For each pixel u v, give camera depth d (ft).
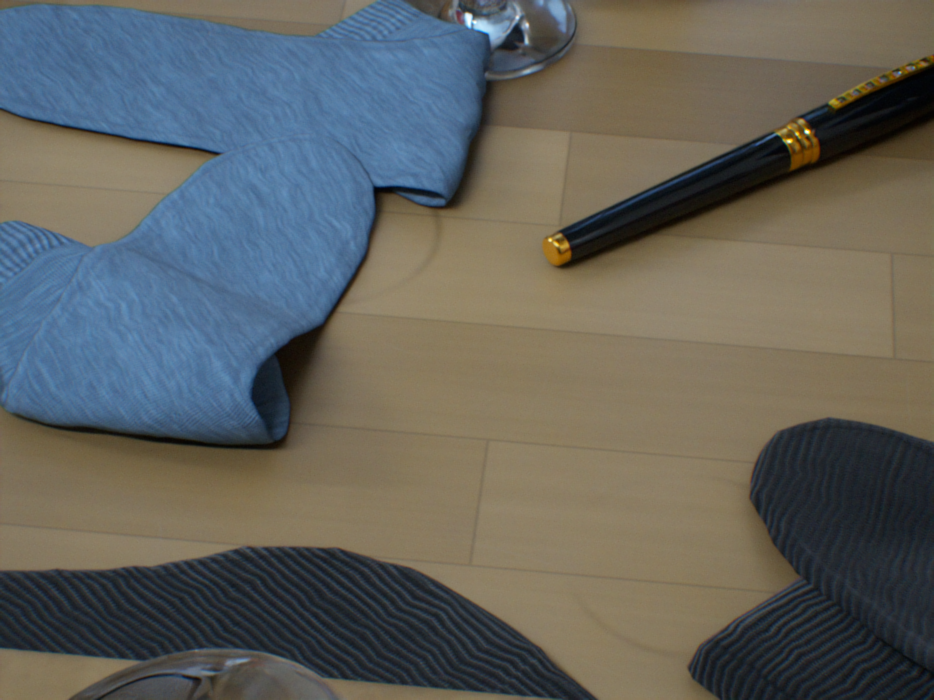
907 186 2.371
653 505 2.055
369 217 2.300
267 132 2.389
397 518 2.037
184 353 2.069
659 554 2.015
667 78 2.487
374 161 2.352
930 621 1.918
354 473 2.074
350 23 2.521
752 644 1.904
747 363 2.184
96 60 2.468
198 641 1.923
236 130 2.391
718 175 2.320
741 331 2.214
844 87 2.483
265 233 2.281
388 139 2.370
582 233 2.262
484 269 2.268
